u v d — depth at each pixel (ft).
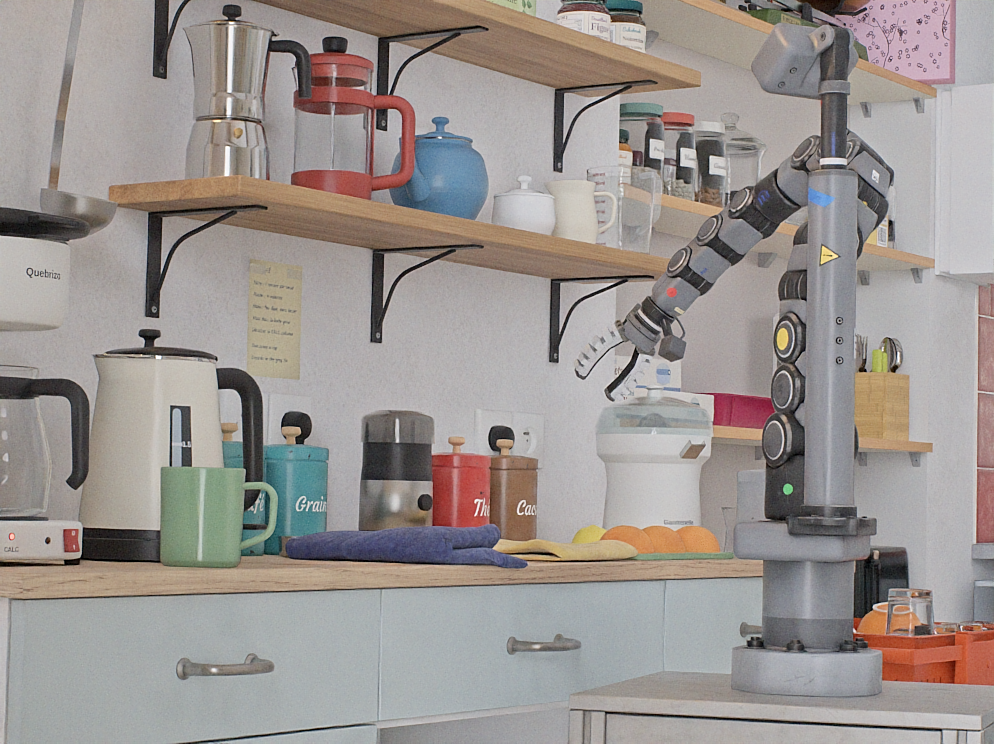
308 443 9.828
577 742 7.944
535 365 11.338
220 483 7.303
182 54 9.265
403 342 10.453
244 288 9.556
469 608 8.288
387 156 10.374
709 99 14.016
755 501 10.598
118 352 7.953
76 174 8.767
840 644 8.218
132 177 9.018
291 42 9.014
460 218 9.670
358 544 8.274
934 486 15.227
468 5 9.737
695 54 13.883
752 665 8.205
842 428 7.977
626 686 8.354
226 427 8.829
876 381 14.920
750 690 8.209
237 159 8.774
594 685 8.971
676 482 10.761
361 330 10.200
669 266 9.310
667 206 12.338
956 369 15.551
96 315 8.844
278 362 9.725
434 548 8.108
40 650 6.554
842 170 8.024
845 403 7.987
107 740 6.770
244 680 7.275
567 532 11.554
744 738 7.766
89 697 6.711
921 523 15.138
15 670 6.515
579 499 11.650
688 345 13.762
